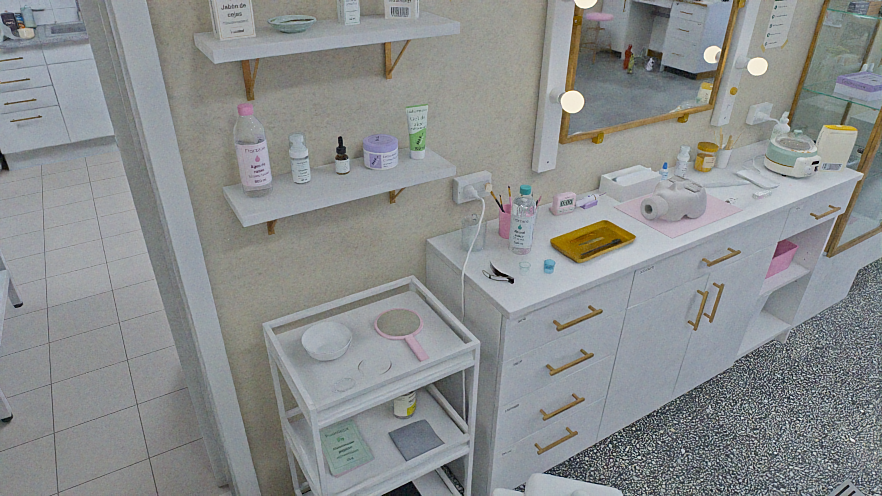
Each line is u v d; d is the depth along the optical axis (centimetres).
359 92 141.6
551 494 78.0
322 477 136.5
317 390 135.6
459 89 156.1
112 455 209.5
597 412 195.4
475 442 182.0
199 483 200.4
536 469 191.7
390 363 143.6
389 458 159.3
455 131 161.8
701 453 213.2
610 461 210.2
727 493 198.6
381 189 137.0
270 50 109.4
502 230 173.5
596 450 214.4
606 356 181.2
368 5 132.8
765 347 263.5
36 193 389.8
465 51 151.6
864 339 268.4
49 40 389.4
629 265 162.8
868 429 222.4
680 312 193.5
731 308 213.3
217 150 130.2
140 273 309.6
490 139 169.5
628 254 167.7
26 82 396.6
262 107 131.0
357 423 169.7
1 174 415.8
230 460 173.3
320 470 135.0
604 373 185.5
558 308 156.1
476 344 143.4
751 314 225.6
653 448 215.2
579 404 186.4
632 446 216.0
